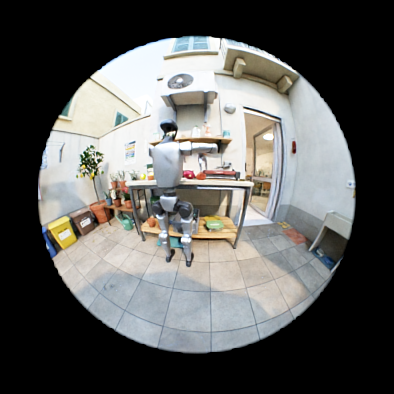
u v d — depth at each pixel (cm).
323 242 41.4
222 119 101.5
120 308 20.1
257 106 86.5
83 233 73.2
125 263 63.4
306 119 52.5
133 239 103.4
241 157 115.4
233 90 81.8
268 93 71.7
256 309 25.1
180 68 68.2
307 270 32.4
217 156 118.1
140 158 125.0
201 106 97.1
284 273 44.8
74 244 49.3
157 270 65.8
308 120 49.7
